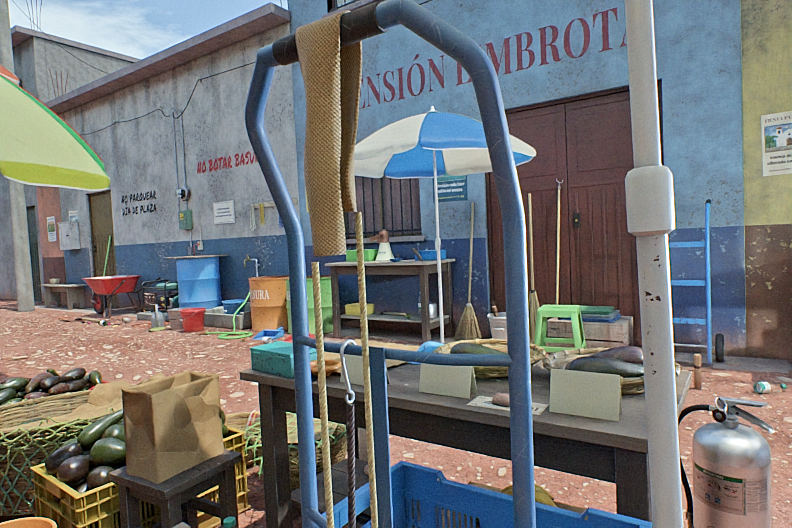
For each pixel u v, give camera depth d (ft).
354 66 1.871
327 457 1.814
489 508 3.230
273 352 4.654
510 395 1.852
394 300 17.648
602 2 13.287
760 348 11.833
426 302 14.806
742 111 11.757
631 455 3.005
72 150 9.062
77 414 7.209
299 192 19.904
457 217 16.069
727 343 12.195
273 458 4.814
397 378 4.348
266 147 2.277
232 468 4.981
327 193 1.759
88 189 9.014
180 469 4.657
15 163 7.701
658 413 1.441
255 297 18.805
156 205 25.594
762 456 4.236
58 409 7.731
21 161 7.831
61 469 4.946
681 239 12.609
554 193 14.537
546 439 3.350
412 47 16.609
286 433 4.931
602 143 13.710
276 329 17.788
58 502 5.072
